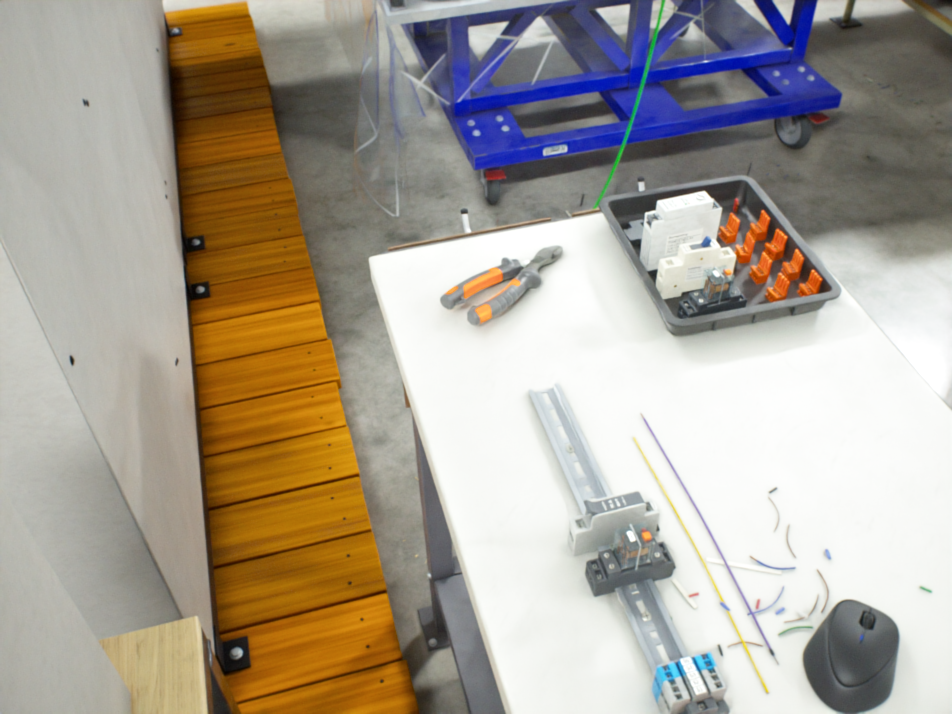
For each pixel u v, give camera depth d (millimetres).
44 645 654
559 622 812
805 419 975
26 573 648
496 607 824
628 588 833
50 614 680
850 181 2814
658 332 1075
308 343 2181
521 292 1106
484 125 2660
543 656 789
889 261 2536
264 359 2138
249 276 2357
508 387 1017
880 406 986
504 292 1092
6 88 962
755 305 1099
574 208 2741
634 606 820
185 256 2382
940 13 3077
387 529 1937
